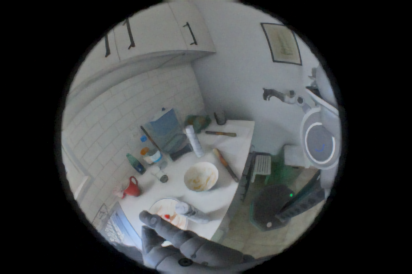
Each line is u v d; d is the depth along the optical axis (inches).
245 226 27.90
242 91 34.04
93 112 12.13
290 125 30.15
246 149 18.72
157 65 20.75
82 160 9.90
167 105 30.05
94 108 12.17
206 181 15.36
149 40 9.30
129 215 12.25
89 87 5.89
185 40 15.40
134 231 9.21
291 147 31.45
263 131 39.70
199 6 12.70
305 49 8.06
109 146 16.55
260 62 23.06
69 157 7.18
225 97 39.49
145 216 2.65
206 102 45.87
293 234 12.10
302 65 13.23
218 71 33.20
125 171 20.13
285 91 24.22
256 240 20.12
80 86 3.89
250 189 41.63
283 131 33.69
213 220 10.38
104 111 14.60
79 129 9.27
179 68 31.19
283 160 30.89
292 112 26.78
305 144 4.05
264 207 25.29
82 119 9.76
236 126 25.69
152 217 2.58
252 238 21.77
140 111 22.86
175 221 11.01
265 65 22.80
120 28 3.91
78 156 8.95
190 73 36.39
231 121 28.38
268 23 9.58
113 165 17.34
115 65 7.37
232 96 37.61
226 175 15.78
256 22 12.01
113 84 13.88
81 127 9.74
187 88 36.38
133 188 15.11
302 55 10.89
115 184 17.21
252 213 25.74
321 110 2.02
